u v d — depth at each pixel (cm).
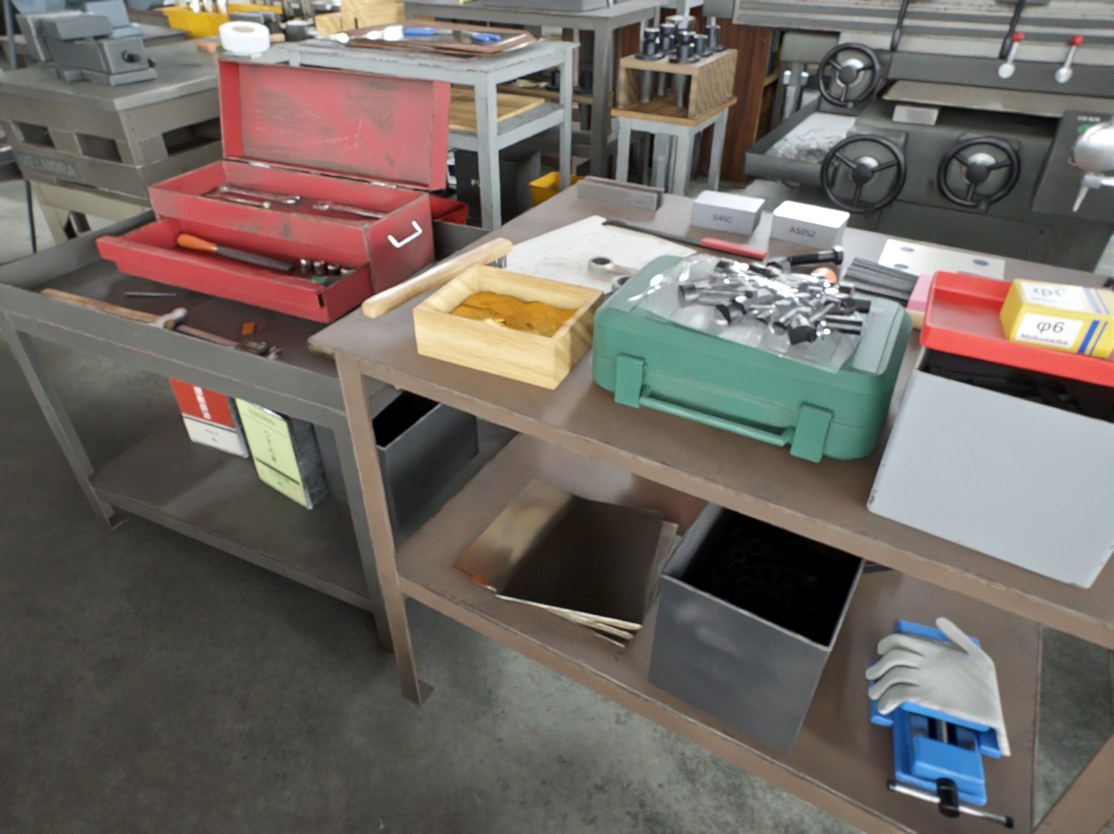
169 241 163.2
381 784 126.4
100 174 216.5
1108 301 59.0
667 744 132.3
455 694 140.7
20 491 189.0
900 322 75.5
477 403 86.2
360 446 103.4
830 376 68.2
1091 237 204.5
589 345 90.7
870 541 64.2
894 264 108.6
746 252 112.8
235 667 145.6
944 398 57.8
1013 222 211.2
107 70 208.4
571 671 105.2
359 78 157.5
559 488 134.3
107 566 167.7
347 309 138.5
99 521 177.7
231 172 172.5
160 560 169.2
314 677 143.8
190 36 321.3
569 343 84.2
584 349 89.4
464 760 129.9
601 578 114.2
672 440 75.7
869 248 116.7
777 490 69.4
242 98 172.0
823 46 246.6
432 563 119.3
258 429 157.8
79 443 168.0
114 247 146.6
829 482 70.3
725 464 72.5
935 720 92.6
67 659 147.3
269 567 153.0
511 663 146.4
